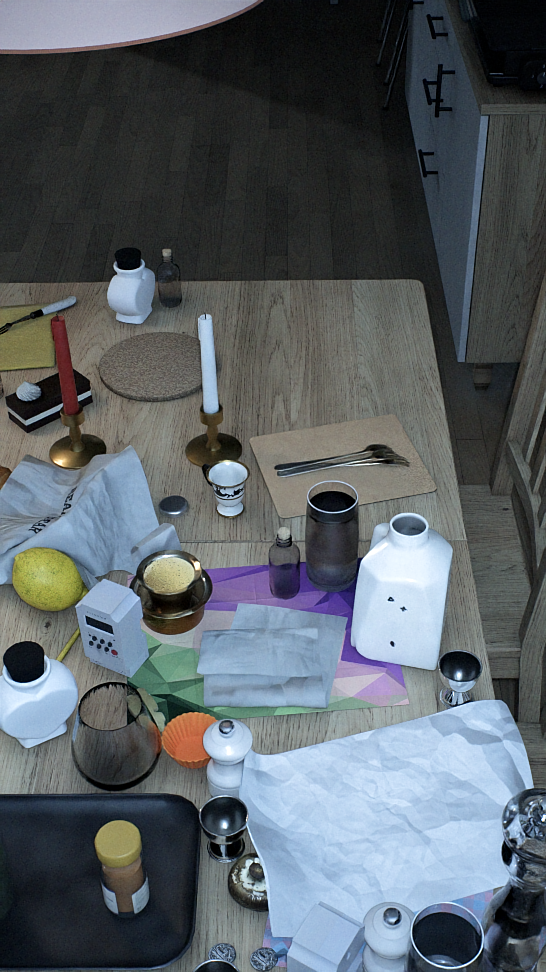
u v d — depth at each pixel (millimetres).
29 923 1187
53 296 2136
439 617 1391
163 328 2048
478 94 2673
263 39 5276
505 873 1226
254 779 1296
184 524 1655
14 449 1792
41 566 1479
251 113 4643
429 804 1293
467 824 1273
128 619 1391
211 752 1255
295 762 1339
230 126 4549
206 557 1603
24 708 1318
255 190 4125
